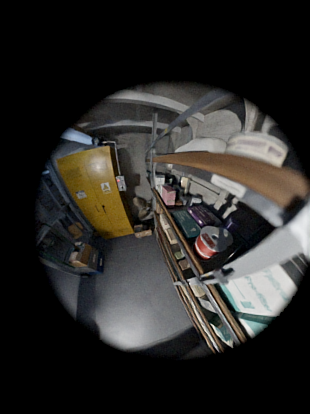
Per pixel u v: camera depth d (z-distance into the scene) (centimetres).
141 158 111.8
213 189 59.5
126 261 121.6
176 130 67.5
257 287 9.0
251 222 32.6
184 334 46.4
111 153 63.6
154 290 93.9
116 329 37.2
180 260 63.9
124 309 62.2
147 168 127.4
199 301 37.1
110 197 97.0
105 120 30.7
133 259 127.7
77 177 53.2
